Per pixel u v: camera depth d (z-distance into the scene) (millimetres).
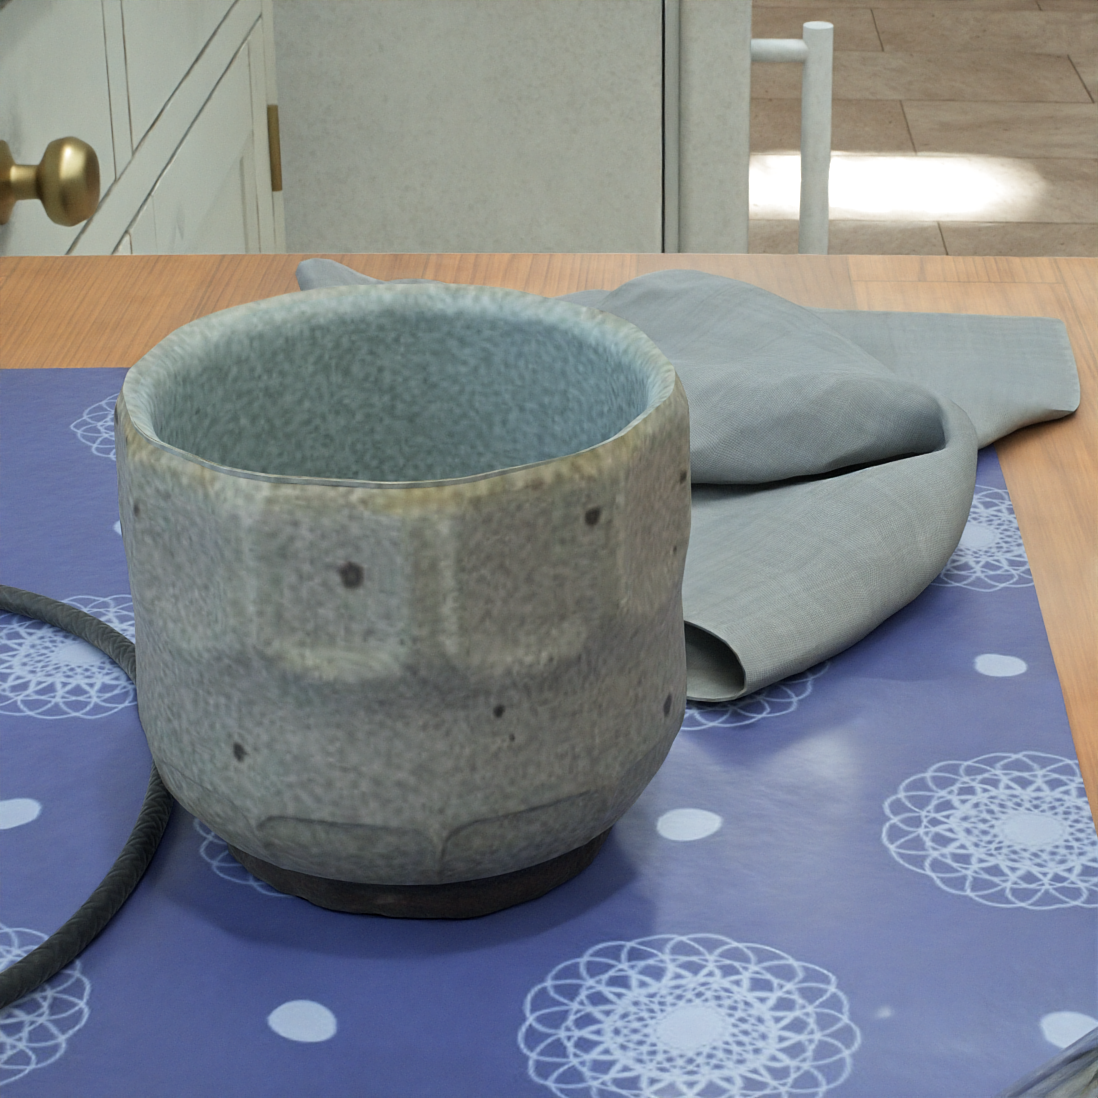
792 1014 332
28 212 1071
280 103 1860
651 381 347
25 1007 334
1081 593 443
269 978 341
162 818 371
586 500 322
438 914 351
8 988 331
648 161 1869
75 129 1153
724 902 356
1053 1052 324
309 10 1828
